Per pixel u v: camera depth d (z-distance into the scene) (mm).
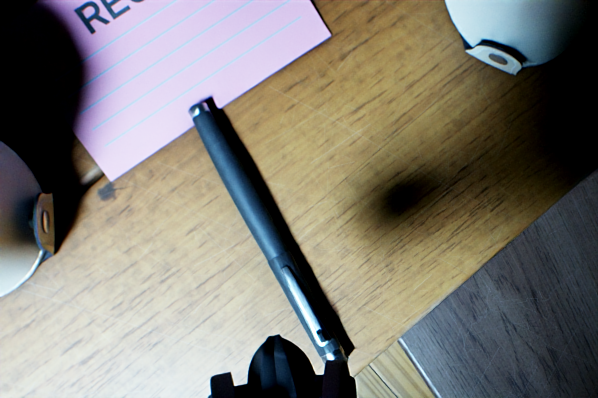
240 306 278
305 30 255
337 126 269
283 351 156
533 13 223
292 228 275
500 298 597
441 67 273
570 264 605
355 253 284
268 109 261
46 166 248
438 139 280
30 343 262
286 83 261
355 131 271
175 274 269
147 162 256
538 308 609
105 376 272
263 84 259
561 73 285
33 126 243
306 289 271
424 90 274
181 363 278
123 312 267
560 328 619
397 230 285
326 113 267
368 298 290
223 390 153
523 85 283
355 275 286
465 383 610
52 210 247
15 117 241
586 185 590
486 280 590
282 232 274
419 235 288
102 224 257
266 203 270
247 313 279
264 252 265
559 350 624
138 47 243
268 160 266
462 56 274
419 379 1068
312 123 267
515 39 247
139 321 270
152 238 263
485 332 602
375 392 1056
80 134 246
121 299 266
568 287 611
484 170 288
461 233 292
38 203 226
